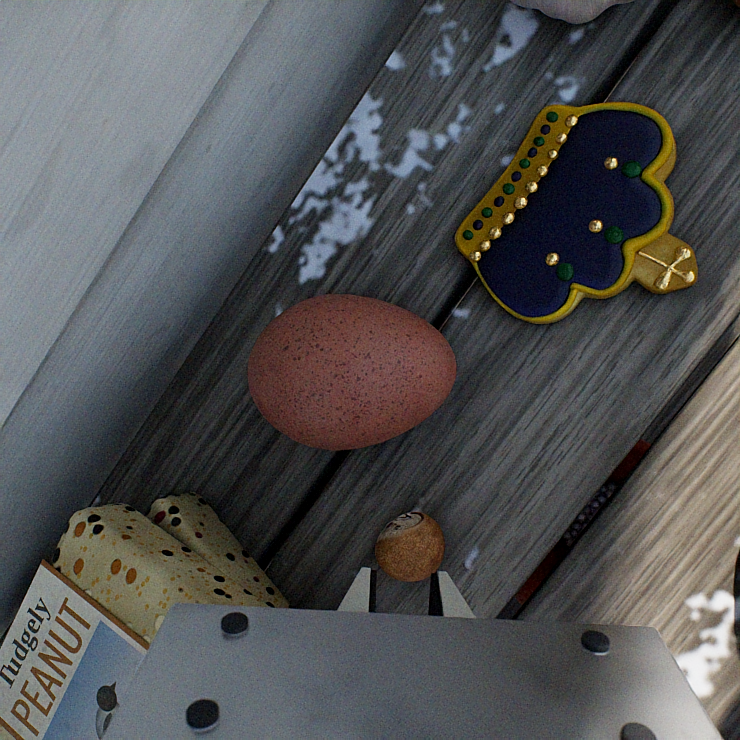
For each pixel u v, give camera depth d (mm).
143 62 228
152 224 286
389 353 236
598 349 262
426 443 282
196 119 272
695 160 255
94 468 352
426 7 296
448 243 285
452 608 196
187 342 346
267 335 251
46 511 344
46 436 313
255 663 143
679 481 249
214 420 316
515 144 278
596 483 259
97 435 338
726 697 239
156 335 326
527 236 265
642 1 266
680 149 257
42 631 261
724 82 254
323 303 249
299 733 126
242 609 161
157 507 286
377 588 284
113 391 328
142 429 329
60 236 245
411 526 260
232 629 152
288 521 304
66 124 221
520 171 268
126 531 262
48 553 366
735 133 251
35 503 335
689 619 244
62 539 262
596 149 259
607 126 258
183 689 135
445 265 284
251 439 309
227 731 126
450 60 290
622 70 280
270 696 134
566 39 274
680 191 256
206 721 126
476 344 278
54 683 257
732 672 239
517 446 269
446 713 132
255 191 317
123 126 237
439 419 280
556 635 155
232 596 253
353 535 289
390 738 125
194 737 124
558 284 260
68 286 260
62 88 213
